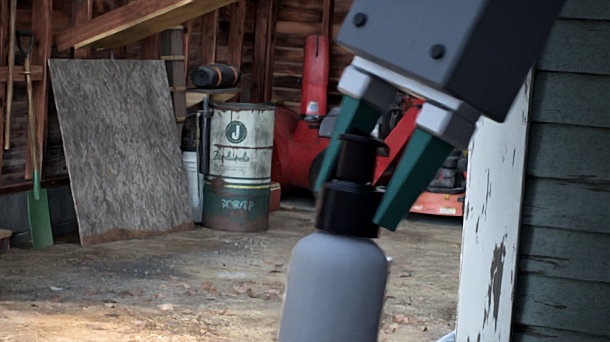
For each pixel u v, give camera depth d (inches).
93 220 305.63
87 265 282.34
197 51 377.41
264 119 331.73
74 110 307.08
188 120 376.35
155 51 348.13
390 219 25.12
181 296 258.57
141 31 316.29
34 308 242.72
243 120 329.63
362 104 25.95
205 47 378.80
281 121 391.91
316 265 24.78
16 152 303.95
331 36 406.20
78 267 279.65
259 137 331.45
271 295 264.86
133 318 238.53
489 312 105.89
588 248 104.27
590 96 103.40
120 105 319.17
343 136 25.19
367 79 25.80
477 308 106.16
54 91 303.47
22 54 293.23
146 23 308.80
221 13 388.74
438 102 24.81
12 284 260.23
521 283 106.13
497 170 104.90
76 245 302.82
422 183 25.14
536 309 105.71
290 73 412.05
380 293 25.10
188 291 260.87
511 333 105.83
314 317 24.76
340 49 406.57
